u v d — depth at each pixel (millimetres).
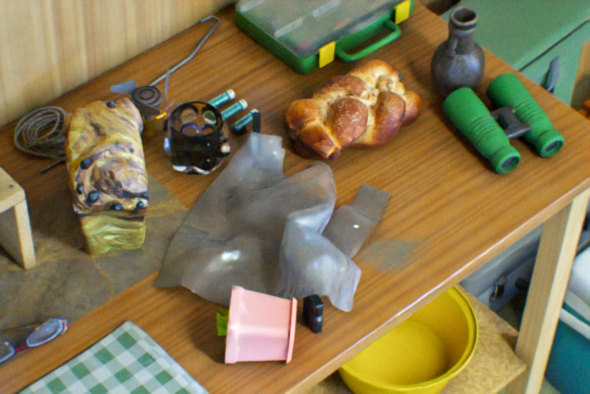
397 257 1979
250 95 2201
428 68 2253
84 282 1935
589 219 2976
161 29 2267
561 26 2591
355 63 2257
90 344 1864
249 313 1811
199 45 2272
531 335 2456
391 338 2537
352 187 2070
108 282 1936
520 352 2508
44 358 1846
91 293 1922
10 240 1934
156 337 1874
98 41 2181
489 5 2629
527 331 2459
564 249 2281
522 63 2528
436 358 2508
